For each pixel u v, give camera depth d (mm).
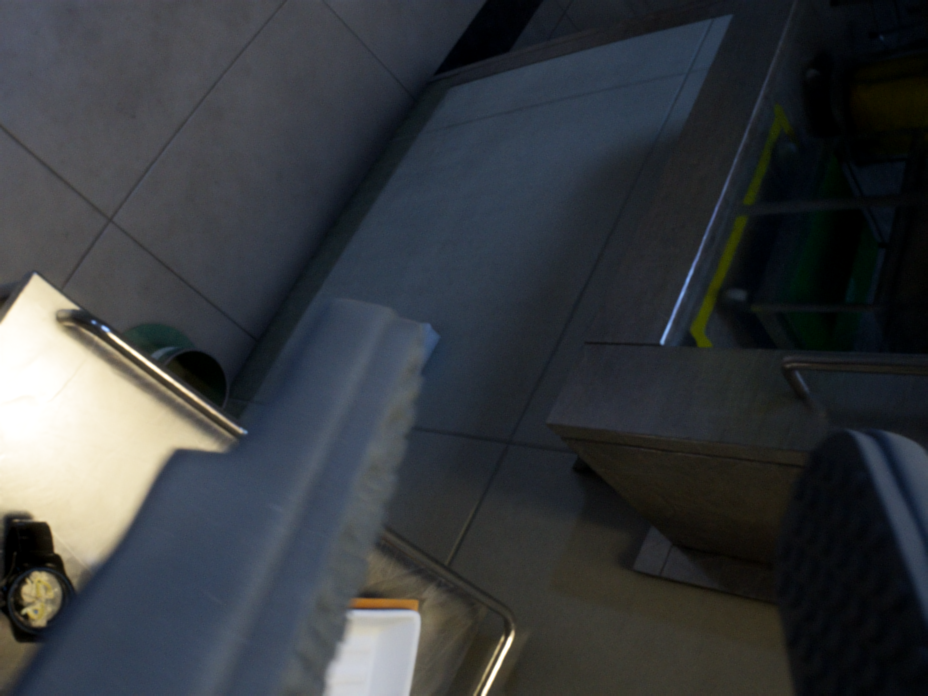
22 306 462
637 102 1195
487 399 1011
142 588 52
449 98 1619
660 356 576
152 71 1342
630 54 1292
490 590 832
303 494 63
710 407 523
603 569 764
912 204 1054
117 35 1294
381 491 82
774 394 498
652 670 669
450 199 1364
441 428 1032
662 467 577
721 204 633
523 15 1920
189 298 1413
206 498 60
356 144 1630
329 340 83
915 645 65
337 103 1596
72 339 484
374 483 76
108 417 501
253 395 1391
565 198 1161
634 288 634
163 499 59
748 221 768
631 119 1177
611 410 576
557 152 1247
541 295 1065
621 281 648
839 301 909
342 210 1610
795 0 726
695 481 572
